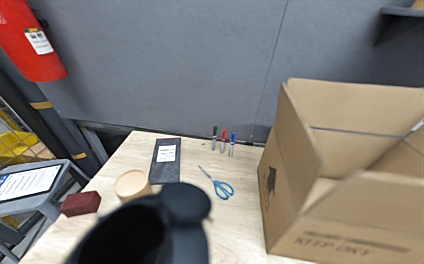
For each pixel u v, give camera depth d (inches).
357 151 22.44
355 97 18.06
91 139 39.47
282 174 16.13
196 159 28.19
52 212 30.71
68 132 41.22
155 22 20.68
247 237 19.45
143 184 17.34
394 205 9.41
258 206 22.45
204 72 23.91
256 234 19.76
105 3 20.18
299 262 18.01
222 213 21.41
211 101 26.80
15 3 18.48
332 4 17.70
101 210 20.79
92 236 7.77
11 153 66.70
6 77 30.83
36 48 20.71
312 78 22.57
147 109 29.43
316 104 18.98
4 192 29.96
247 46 21.07
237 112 27.51
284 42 20.30
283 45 20.51
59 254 17.41
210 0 18.64
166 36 21.52
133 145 29.76
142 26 21.15
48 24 22.61
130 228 13.47
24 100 33.59
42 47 21.13
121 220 8.98
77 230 19.05
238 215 21.34
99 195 21.46
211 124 29.78
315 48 20.31
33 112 35.21
